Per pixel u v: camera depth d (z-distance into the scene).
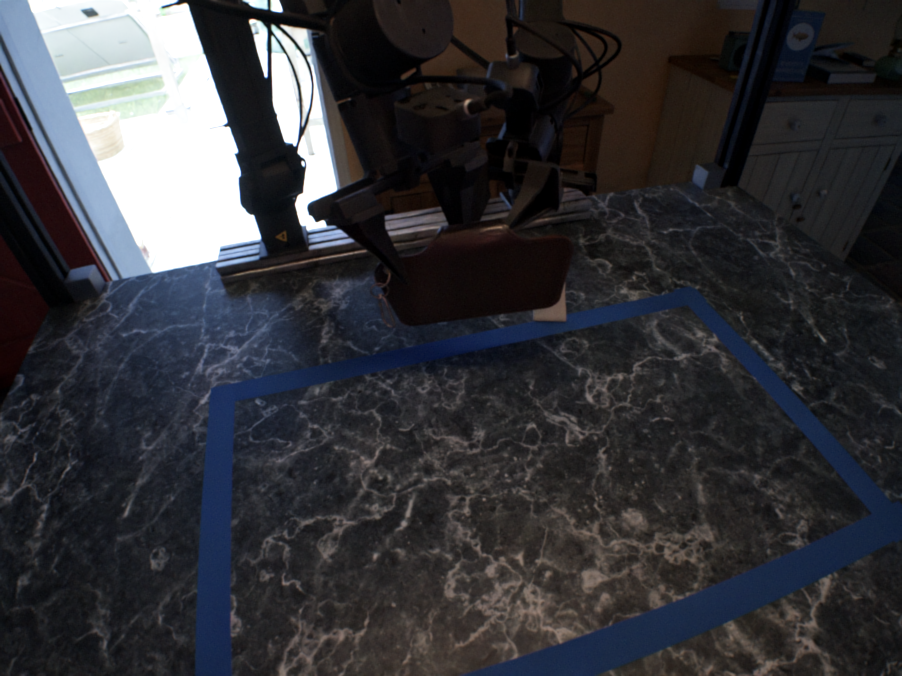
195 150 3.284
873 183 1.694
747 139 0.801
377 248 0.415
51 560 0.390
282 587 0.379
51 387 0.545
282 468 0.463
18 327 1.555
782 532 0.396
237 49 0.509
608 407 0.506
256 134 0.560
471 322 0.609
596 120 1.306
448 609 0.366
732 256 0.700
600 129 1.327
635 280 0.663
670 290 0.645
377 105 0.354
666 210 0.802
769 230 0.752
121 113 4.127
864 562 0.369
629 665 0.330
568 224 0.774
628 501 0.427
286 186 0.607
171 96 3.565
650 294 0.640
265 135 0.568
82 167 1.599
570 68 0.468
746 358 0.549
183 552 0.400
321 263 0.708
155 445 0.483
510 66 0.414
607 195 0.843
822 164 1.571
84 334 0.615
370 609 0.367
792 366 0.537
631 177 1.889
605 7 1.436
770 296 0.631
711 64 1.502
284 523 0.421
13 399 0.531
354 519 0.423
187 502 0.436
